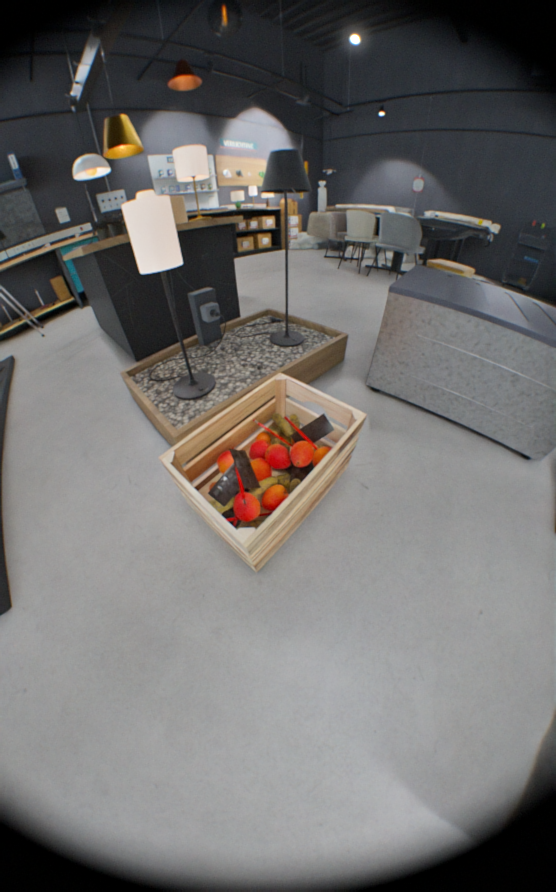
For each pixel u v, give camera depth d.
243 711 0.372
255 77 2.278
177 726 0.347
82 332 2.013
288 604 0.532
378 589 0.532
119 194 2.510
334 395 1.061
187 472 0.654
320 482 0.592
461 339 0.679
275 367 1.017
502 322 0.555
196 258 1.285
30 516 0.714
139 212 0.452
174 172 2.784
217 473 0.770
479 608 0.450
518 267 2.918
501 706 0.286
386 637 0.452
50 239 2.298
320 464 0.519
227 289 1.561
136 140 0.749
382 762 0.271
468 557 0.545
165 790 0.250
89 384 1.299
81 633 0.474
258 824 0.209
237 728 0.347
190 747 0.317
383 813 0.199
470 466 0.749
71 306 3.036
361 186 4.052
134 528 0.689
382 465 0.792
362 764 0.275
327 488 0.706
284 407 0.832
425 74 1.821
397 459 0.803
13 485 0.813
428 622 0.457
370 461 0.807
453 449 0.809
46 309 2.476
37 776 0.221
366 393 1.060
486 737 0.253
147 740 0.321
